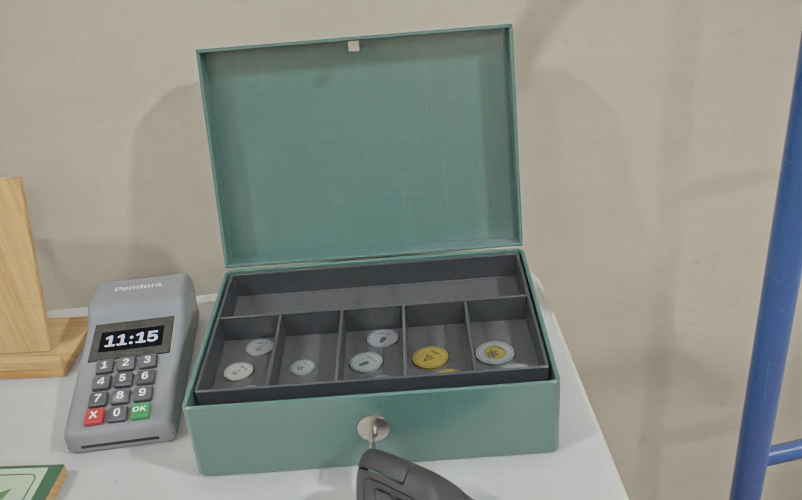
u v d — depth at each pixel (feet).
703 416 3.137
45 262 2.649
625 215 2.705
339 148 2.343
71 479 1.967
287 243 2.410
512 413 1.857
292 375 2.040
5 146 2.459
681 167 2.636
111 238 2.624
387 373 2.017
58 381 2.304
